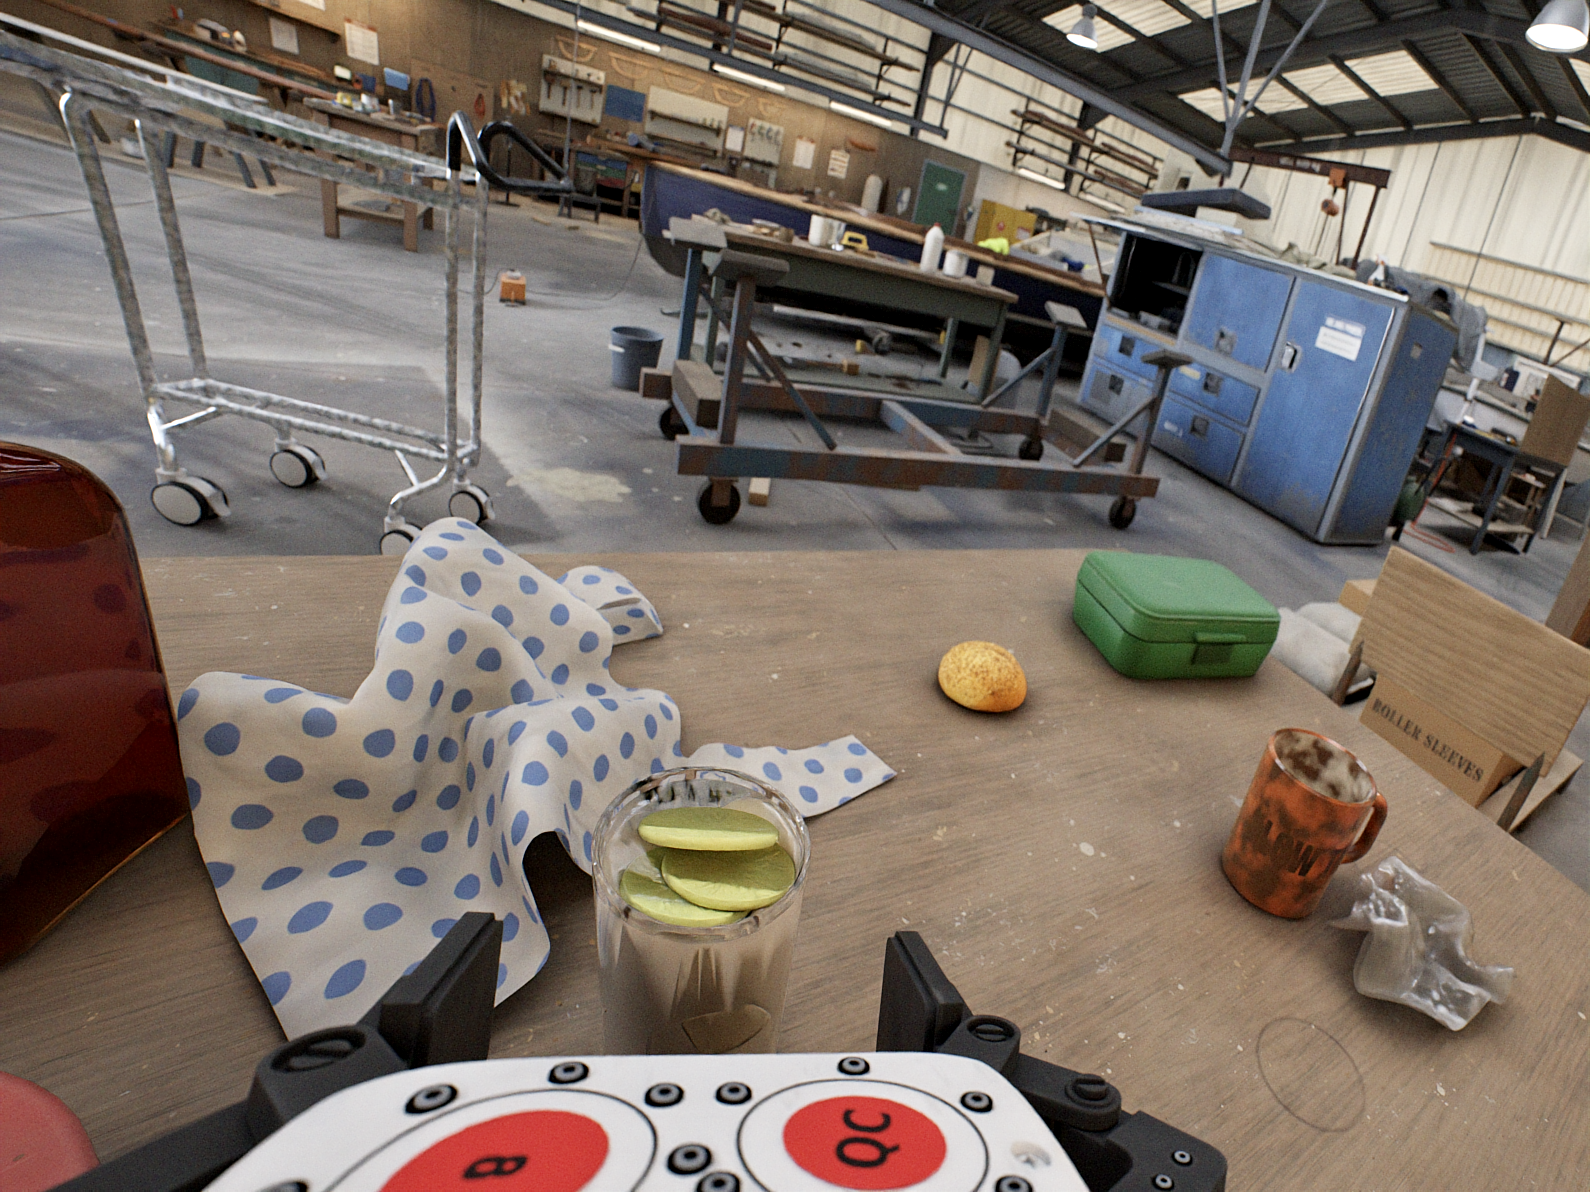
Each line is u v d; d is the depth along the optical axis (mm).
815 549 2542
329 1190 65
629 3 10109
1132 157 16361
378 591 493
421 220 6242
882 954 375
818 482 3109
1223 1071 363
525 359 3464
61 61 1291
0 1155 159
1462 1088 386
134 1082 235
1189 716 693
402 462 1695
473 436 1817
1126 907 455
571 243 7266
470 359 3237
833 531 2716
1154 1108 336
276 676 397
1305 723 745
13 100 5623
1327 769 515
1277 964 442
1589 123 11380
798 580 709
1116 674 727
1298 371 4652
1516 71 10553
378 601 483
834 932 378
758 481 2807
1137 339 5780
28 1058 236
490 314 4021
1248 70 7802
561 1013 292
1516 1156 355
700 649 563
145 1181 80
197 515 1593
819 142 12861
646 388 2887
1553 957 508
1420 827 625
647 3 10563
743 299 2230
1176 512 4312
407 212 4851
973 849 464
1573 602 3354
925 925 400
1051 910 436
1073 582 901
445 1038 110
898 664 631
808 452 2561
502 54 9633
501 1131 73
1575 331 11775
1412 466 5258
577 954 318
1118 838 512
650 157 4980
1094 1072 346
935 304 3900
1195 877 497
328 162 1554
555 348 3768
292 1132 72
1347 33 10832
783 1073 96
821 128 12772
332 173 1469
